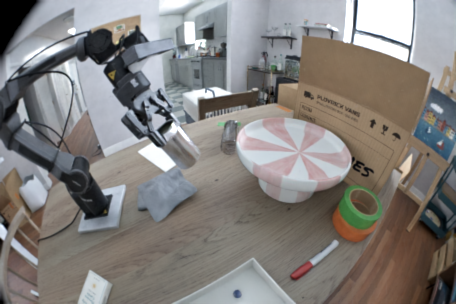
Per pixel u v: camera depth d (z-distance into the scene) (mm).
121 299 211
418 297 627
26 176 848
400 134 289
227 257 313
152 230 342
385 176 361
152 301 226
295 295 256
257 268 278
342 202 348
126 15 954
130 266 269
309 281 275
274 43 2214
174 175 448
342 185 473
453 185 920
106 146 1768
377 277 857
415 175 1008
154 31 1322
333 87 385
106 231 318
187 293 250
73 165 249
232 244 335
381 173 369
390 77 246
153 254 299
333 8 1204
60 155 218
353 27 1288
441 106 655
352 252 314
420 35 626
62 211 328
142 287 242
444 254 671
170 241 328
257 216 389
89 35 130
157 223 357
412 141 968
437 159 799
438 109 688
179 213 384
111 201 373
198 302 239
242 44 2122
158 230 344
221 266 298
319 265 299
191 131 685
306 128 490
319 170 350
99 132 1603
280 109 909
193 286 262
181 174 461
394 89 252
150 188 401
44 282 144
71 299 160
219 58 2514
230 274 256
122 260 274
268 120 484
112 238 308
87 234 298
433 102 708
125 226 339
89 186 285
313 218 386
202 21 2847
